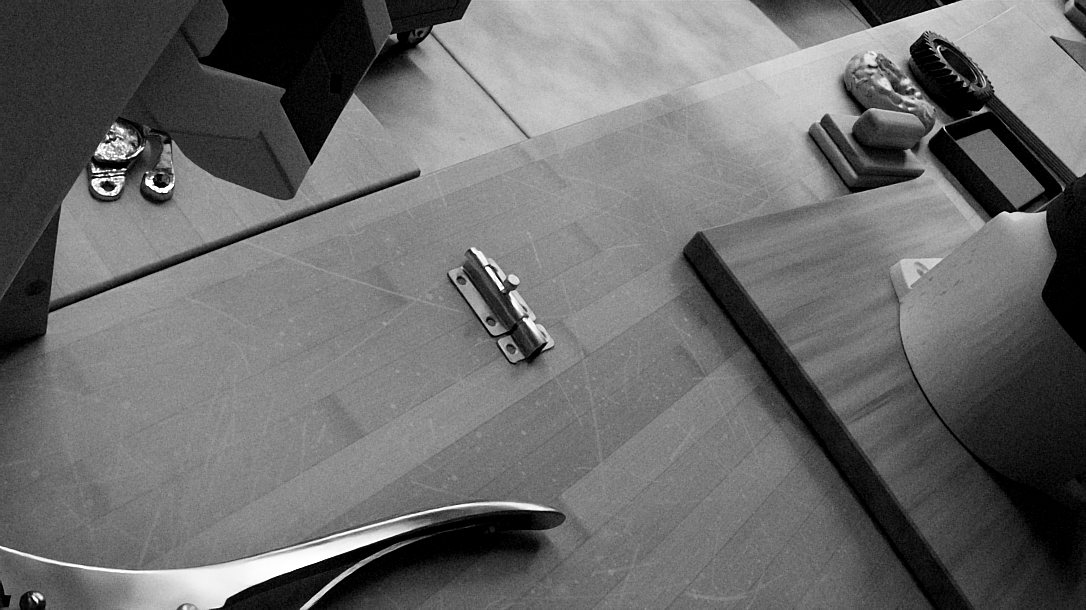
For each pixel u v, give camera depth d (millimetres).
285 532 310
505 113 2183
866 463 451
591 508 377
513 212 466
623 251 488
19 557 245
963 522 457
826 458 464
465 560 336
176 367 328
